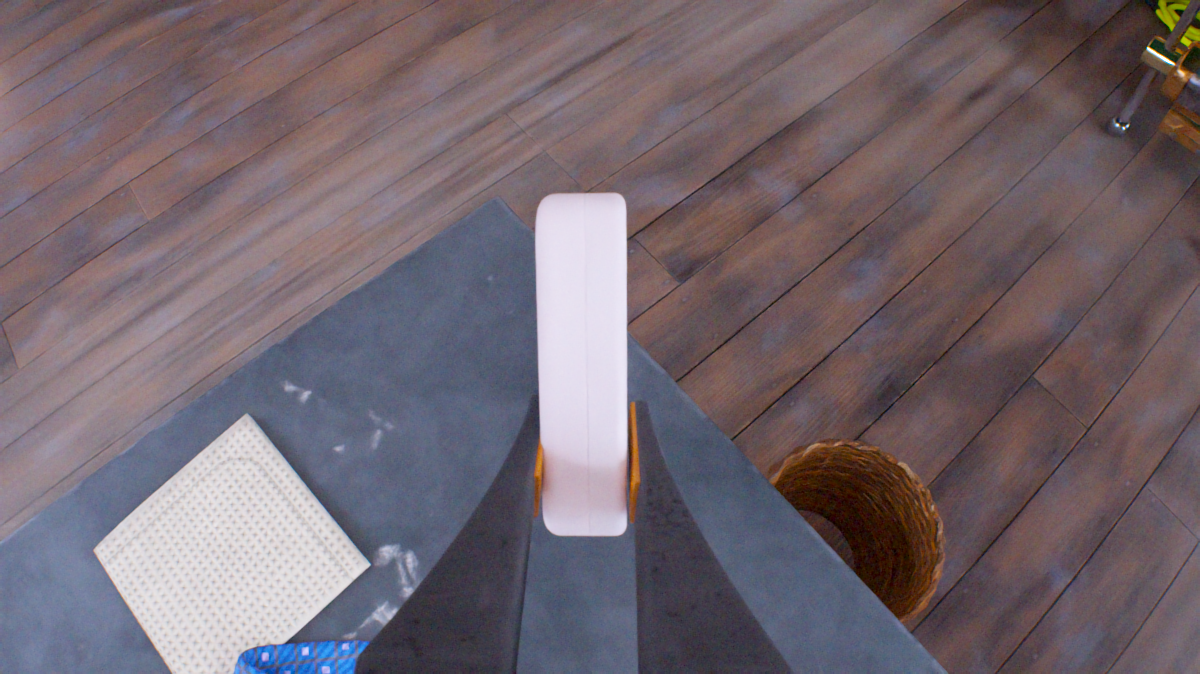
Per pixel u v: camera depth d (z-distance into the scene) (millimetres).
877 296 1447
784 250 1499
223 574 475
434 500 502
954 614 1174
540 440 176
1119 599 1167
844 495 1150
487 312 566
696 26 1798
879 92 1691
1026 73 1721
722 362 1391
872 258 1486
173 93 1752
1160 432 1300
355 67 1764
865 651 451
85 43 1862
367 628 465
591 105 1685
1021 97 1685
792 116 1660
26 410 1376
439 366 547
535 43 1782
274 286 1489
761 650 123
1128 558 1198
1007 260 1479
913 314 1427
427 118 1681
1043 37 1782
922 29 1790
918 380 1365
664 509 155
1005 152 1608
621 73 1729
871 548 1153
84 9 1931
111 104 1747
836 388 1362
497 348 553
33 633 461
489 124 1666
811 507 1242
